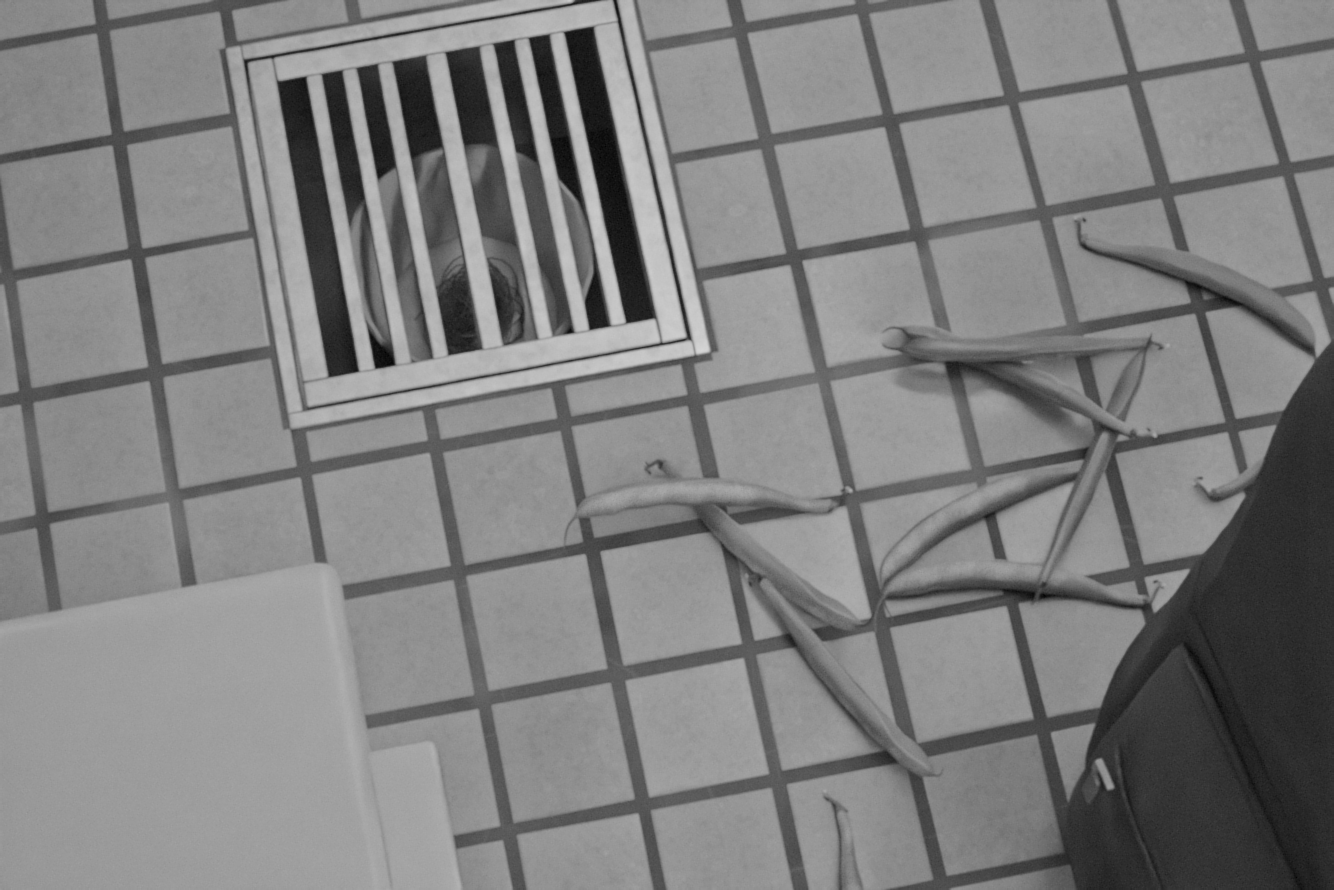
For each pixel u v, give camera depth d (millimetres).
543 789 1152
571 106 1248
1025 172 1243
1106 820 1033
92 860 870
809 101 1251
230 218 1227
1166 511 1196
